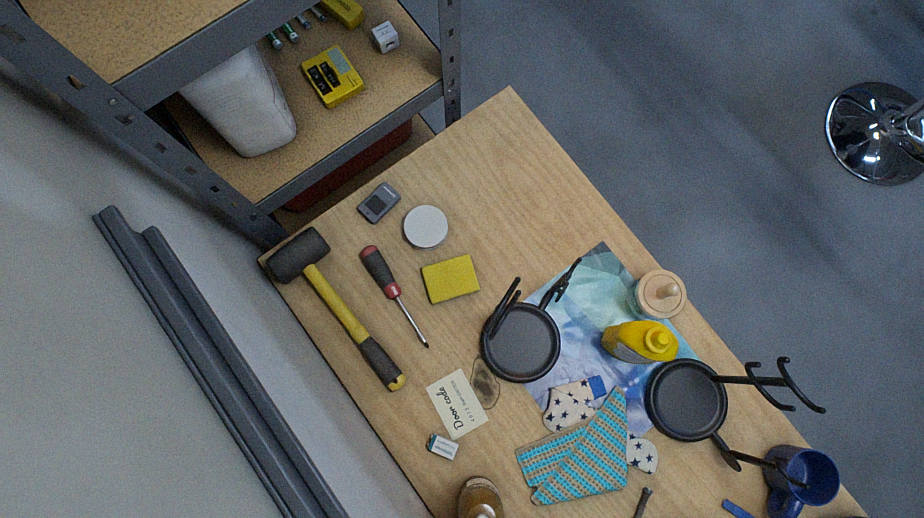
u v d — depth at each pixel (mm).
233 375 530
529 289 1029
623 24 2157
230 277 789
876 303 1948
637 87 2103
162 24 575
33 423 270
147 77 576
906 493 1820
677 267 1963
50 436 274
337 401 878
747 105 2095
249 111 835
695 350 1011
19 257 352
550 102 2085
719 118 2082
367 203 1037
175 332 472
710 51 2139
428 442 961
